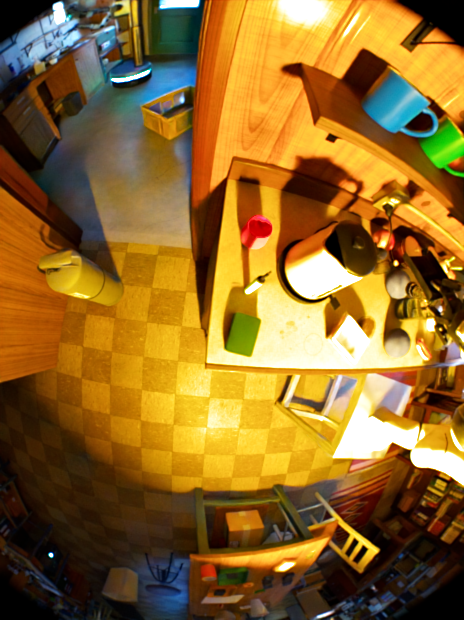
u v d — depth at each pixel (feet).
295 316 1.836
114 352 4.300
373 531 4.984
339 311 1.912
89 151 4.489
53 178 4.264
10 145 2.611
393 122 0.535
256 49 0.557
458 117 0.378
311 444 4.805
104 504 3.782
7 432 3.443
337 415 4.974
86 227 4.379
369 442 2.270
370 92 0.488
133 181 4.639
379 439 2.139
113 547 3.506
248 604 1.739
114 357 4.291
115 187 4.556
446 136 0.455
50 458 3.677
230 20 0.339
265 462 4.590
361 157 1.271
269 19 0.319
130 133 4.720
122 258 4.478
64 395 3.992
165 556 3.770
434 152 0.605
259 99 0.960
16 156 3.160
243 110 1.077
